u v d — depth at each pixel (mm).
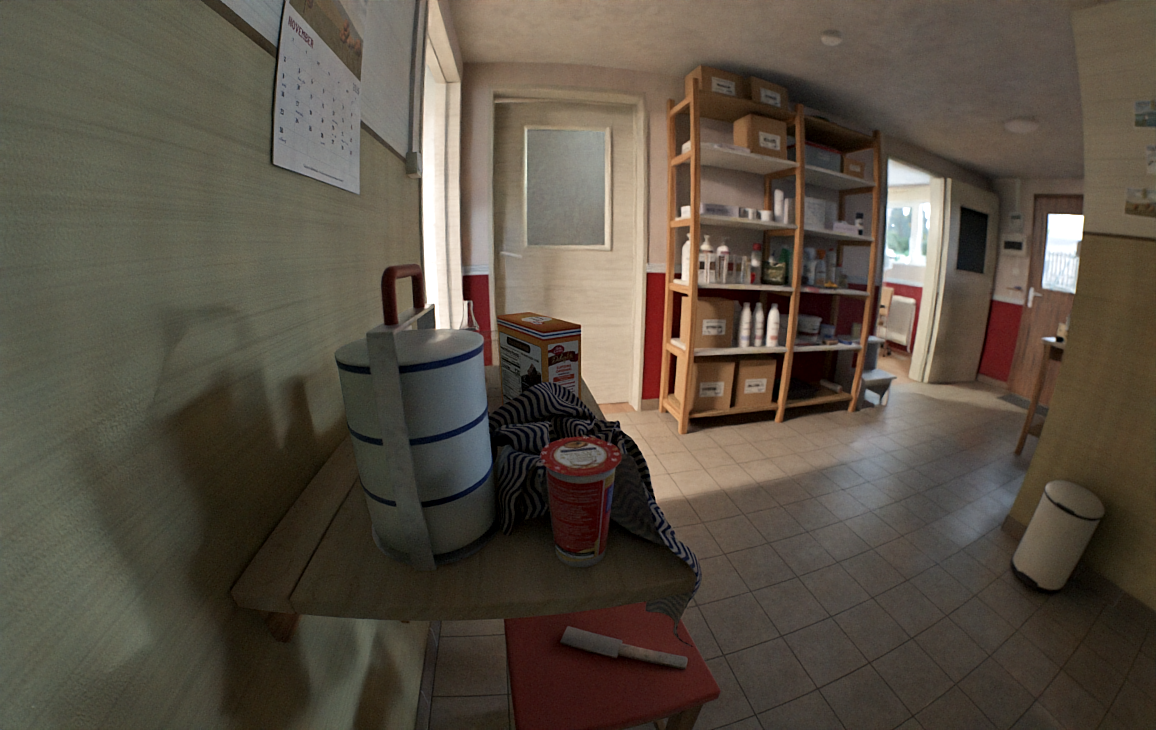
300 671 328
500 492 397
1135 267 561
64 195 114
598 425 494
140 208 182
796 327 2473
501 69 1924
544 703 437
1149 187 453
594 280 2531
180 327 238
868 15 1084
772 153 1998
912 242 4026
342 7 437
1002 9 692
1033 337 2416
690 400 2304
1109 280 667
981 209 2580
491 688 813
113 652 119
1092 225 700
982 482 1462
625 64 1966
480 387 352
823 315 2712
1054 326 2183
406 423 298
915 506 1400
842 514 1440
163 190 202
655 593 321
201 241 258
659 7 1354
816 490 1637
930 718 550
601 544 342
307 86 398
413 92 915
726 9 1302
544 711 425
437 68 1585
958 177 2615
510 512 372
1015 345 2644
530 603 301
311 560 317
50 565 95
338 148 528
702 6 1307
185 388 243
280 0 289
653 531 376
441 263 2047
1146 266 520
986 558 993
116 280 167
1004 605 773
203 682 187
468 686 812
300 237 447
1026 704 453
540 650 528
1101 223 663
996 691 531
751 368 2311
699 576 342
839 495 1576
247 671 244
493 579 324
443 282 2076
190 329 251
